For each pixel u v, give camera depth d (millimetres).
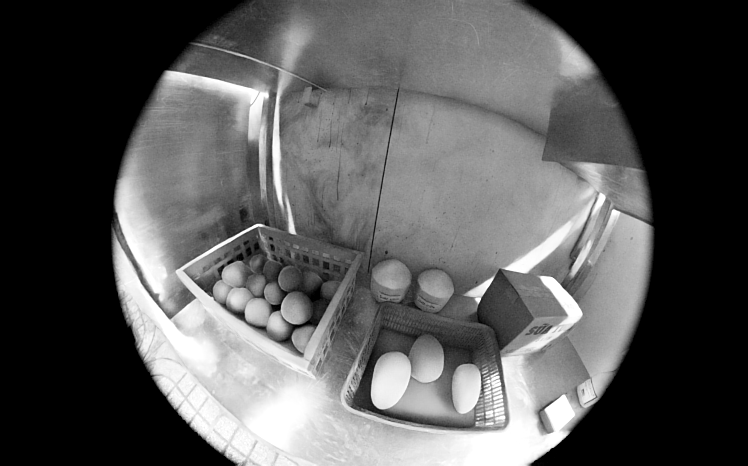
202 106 206
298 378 224
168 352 167
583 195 325
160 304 175
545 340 258
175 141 175
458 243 524
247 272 335
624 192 106
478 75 193
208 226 358
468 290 595
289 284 344
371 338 294
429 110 376
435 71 227
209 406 135
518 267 507
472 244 514
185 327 189
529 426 116
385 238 573
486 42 106
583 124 121
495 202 440
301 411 166
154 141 116
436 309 438
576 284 459
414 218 522
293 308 269
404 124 408
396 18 105
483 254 519
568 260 434
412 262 592
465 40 118
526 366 262
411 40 149
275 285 351
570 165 199
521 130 328
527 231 446
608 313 210
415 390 240
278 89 342
